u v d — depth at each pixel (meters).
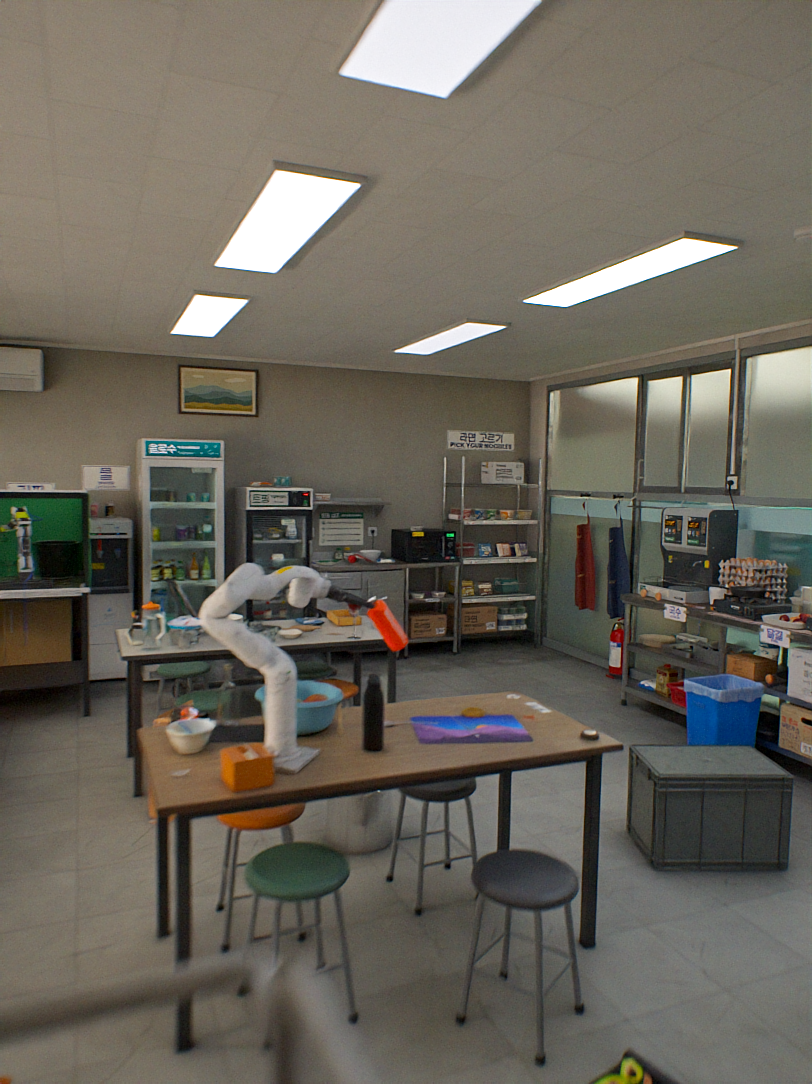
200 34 1.888
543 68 2.018
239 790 2.276
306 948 2.780
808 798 4.185
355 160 2.621
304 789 2.306
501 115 2.281
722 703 4.492
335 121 2.337
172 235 3.473
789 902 3.139
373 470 7.551
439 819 3.853
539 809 3.989
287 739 2.485
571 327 5.401
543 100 2.187
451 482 7.878
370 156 2.587
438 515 7.852
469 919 2.980
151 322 5.463
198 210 3.141
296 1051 0.544
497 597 8.185
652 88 2.111
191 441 6.199
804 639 4.357
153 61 2.014
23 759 4.569
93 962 2.681
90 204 3.091
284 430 7.190
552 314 4.990
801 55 1.937
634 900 3.135
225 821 2.767
